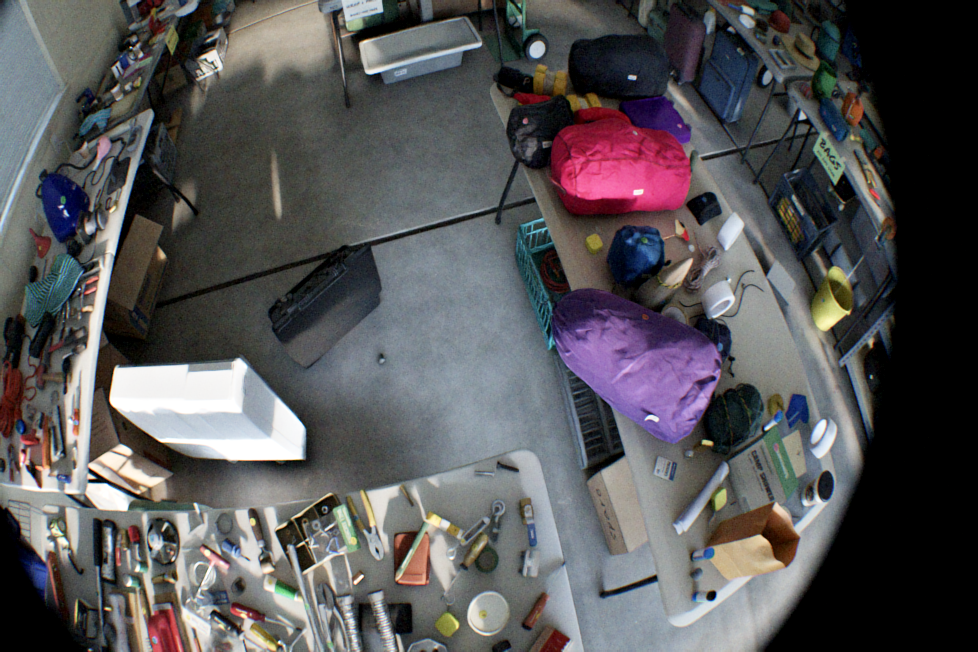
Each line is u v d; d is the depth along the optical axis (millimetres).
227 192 2684
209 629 815
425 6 3111
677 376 836
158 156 2669
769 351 1018
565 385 1782
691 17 2415
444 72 3032
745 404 894
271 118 3014
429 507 979
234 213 2578
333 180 2603
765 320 1071
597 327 965
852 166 1331
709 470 897
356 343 2053
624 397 927
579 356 1005
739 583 716
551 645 712
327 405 1910
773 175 2272
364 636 820
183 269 2407
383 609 794
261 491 1722
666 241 1270
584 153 1222
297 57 3409
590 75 1561
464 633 807
